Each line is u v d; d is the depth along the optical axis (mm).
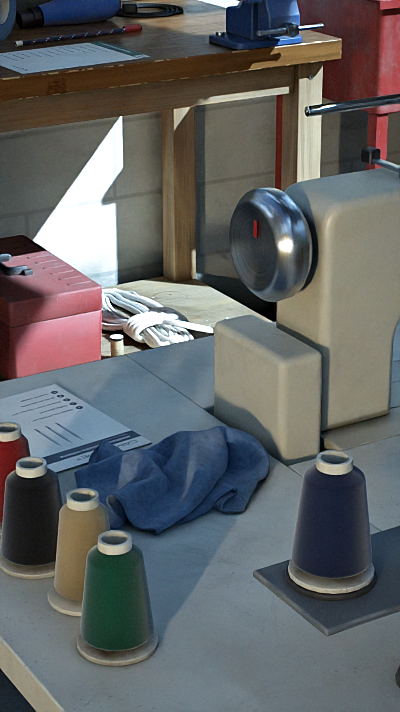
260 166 4128
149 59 3067
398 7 3548
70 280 3391
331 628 1198
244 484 1605
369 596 1241
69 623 1375
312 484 1219
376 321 1729
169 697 1269
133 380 1894
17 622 1377
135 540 1517
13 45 3210
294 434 1690
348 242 1671
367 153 1772
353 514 1220
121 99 3114
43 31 3362
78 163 3838
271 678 1294
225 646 1340
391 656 1324
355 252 1680
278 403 1673
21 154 3749
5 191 3759
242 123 4053
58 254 3894
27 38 3285
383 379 1764
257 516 1563
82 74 2984
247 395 1728
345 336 1713
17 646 1341
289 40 3206
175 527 1542
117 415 1797
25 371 3333
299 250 1626
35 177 3789
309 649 1335
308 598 1239
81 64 3018
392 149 4344
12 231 3805
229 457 1651
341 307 1696
